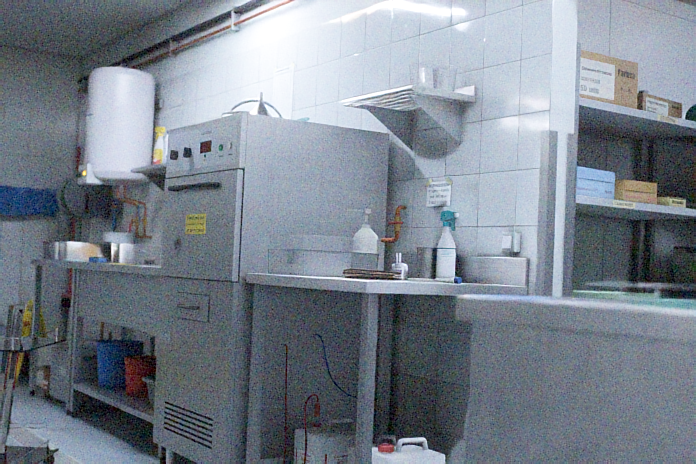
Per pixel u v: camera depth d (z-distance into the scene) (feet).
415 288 9.836
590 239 13.186
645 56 13.902
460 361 11.678
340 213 12.575
